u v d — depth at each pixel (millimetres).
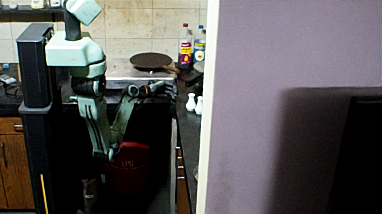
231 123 985
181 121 2334
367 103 847
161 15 2933
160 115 3250
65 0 1684
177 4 2911
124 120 2204
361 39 927
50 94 1803
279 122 996
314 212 1122
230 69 929
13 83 2640
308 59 936
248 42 907
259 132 1002
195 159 2025
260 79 945
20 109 1742
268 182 1065
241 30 895
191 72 2922
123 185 2924
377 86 980
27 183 2695
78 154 3138
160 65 2619
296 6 883
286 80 952
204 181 1077
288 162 1045
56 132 1888
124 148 2842
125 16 2912
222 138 999
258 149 1021
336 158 1055
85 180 2813
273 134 1008
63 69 2807
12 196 2727
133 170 2881
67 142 2673
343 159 900
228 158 1024
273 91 961
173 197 2862
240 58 921
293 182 1073
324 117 1001
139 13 2913
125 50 3013
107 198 3080
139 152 2857
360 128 869
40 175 1877
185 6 2922
